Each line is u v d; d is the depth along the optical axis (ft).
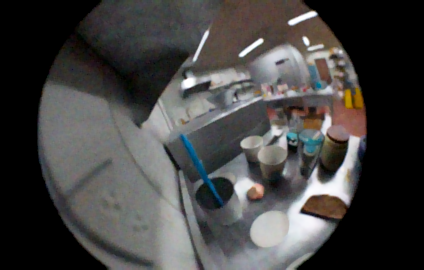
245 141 1.335
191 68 9.474
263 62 9.434
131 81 0.681
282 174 0.700
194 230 0.397
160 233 0.233
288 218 0.301
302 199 0.353
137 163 0.452
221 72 11.944
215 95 2.027
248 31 4.118
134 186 0.324
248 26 3.442
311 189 0.347
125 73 0.587
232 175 1.161
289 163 0.808
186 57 0.810
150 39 0.388
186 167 1.421
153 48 0.503
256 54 9.427
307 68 7.161
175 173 1.216
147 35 0.335
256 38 5.166
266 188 0.735
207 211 0.473
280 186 0.647
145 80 0.728
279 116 6.279
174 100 10.639
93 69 0.191
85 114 0.164
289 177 0.657
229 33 4.427
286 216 0.330
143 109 0.765
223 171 1.354
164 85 0.795
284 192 0.558
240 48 7.265
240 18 2.629
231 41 5.676
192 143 1.395
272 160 0.921
